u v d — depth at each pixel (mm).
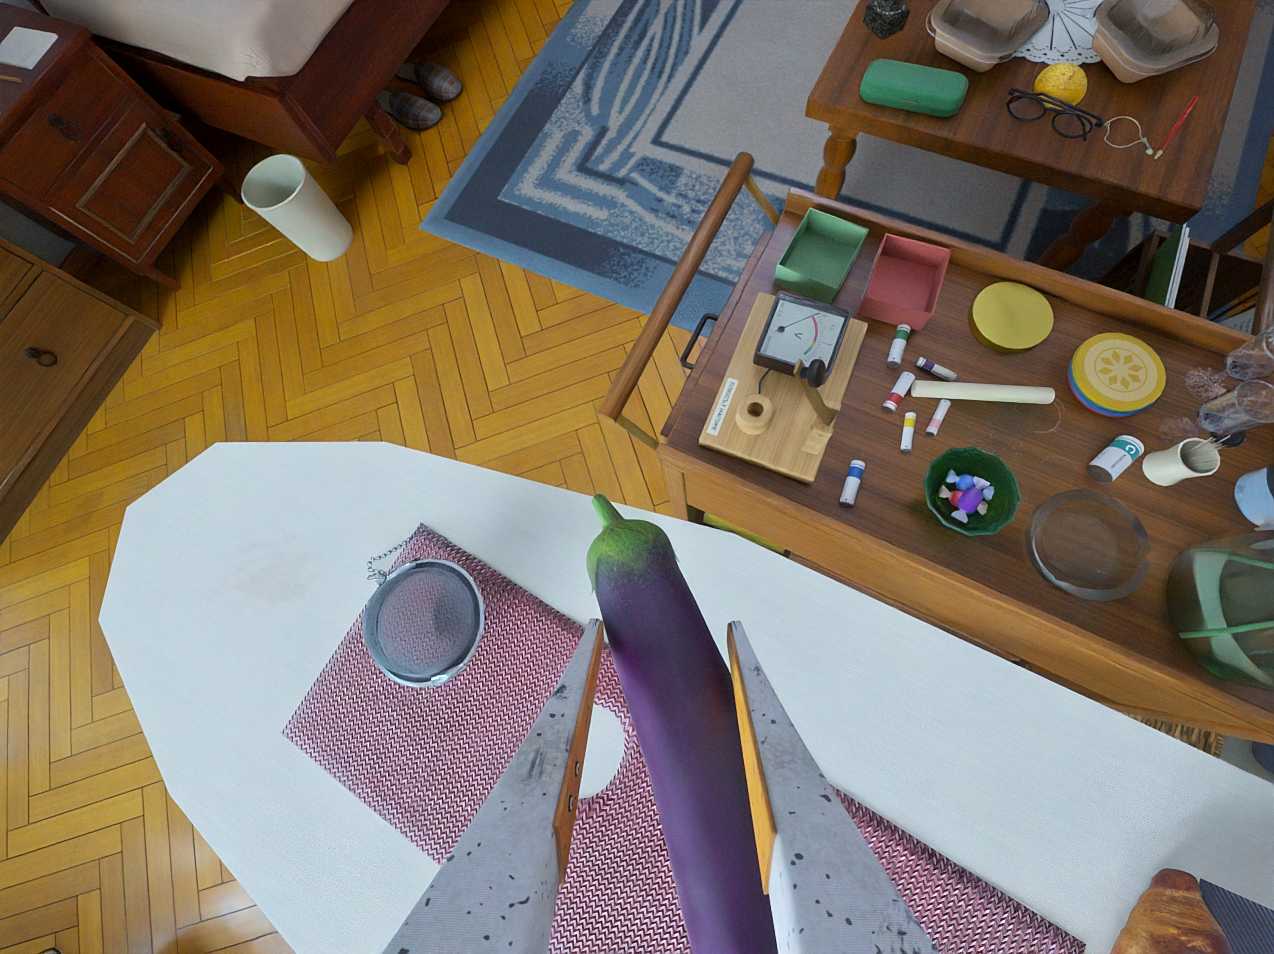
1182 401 543
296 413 1364
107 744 1187
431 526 333
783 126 1424
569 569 316
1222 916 237
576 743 127
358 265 1470
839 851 98
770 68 1483
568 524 324
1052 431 550
